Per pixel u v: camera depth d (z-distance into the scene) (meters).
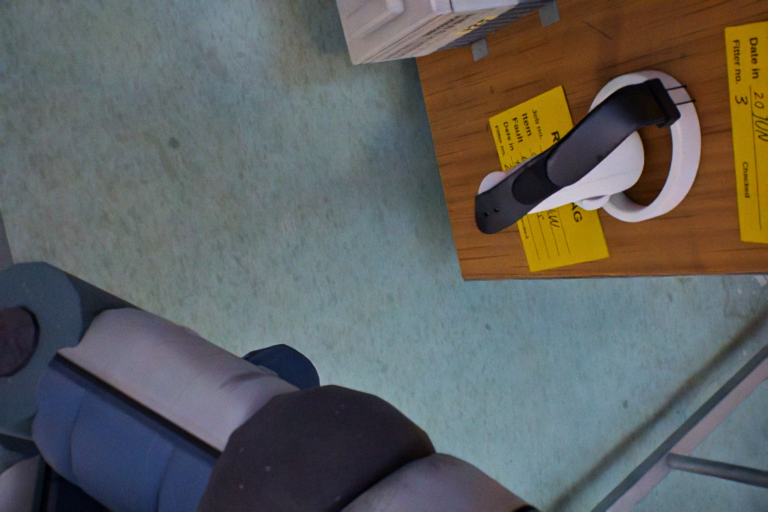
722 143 0.557
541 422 0.958
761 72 0.523
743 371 1.032
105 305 0.090
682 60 0.568
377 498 0.066
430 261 0.894
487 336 0.926
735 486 1.112
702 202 0.580
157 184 0.756
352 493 0.069
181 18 0.773
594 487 0.993
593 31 0.625
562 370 0.976
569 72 0.653
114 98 0.741
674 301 1.070
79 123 0.726
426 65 0.797
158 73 0.761
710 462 0.904
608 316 1.014
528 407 0.950
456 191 0.802
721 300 1.112
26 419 0.084
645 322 1.044
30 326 0.087
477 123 0.755
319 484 0.069
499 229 0.554
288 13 0.825
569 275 0.702
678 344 1.070
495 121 0.733
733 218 0.563
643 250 0.631
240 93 0.798
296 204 0.821
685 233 0.597
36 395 0.084
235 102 0.795
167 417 0.077
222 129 0.788
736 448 1.116
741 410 1.123
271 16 0.816
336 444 0.071
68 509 0.090
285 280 0.813
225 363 0.082
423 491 0.067
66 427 0.082
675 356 1.067
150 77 0.757
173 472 0.075
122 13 0.747
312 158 0.832
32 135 0.707
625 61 0.607
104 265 0.731
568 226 0.688
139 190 0.748
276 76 0.816
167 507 0.075
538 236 0.720
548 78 0.672
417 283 0.885
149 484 0.076
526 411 0.948
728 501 1.104
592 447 0.994
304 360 0.141
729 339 1.117
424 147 0.896
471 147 0.769
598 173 0.585
